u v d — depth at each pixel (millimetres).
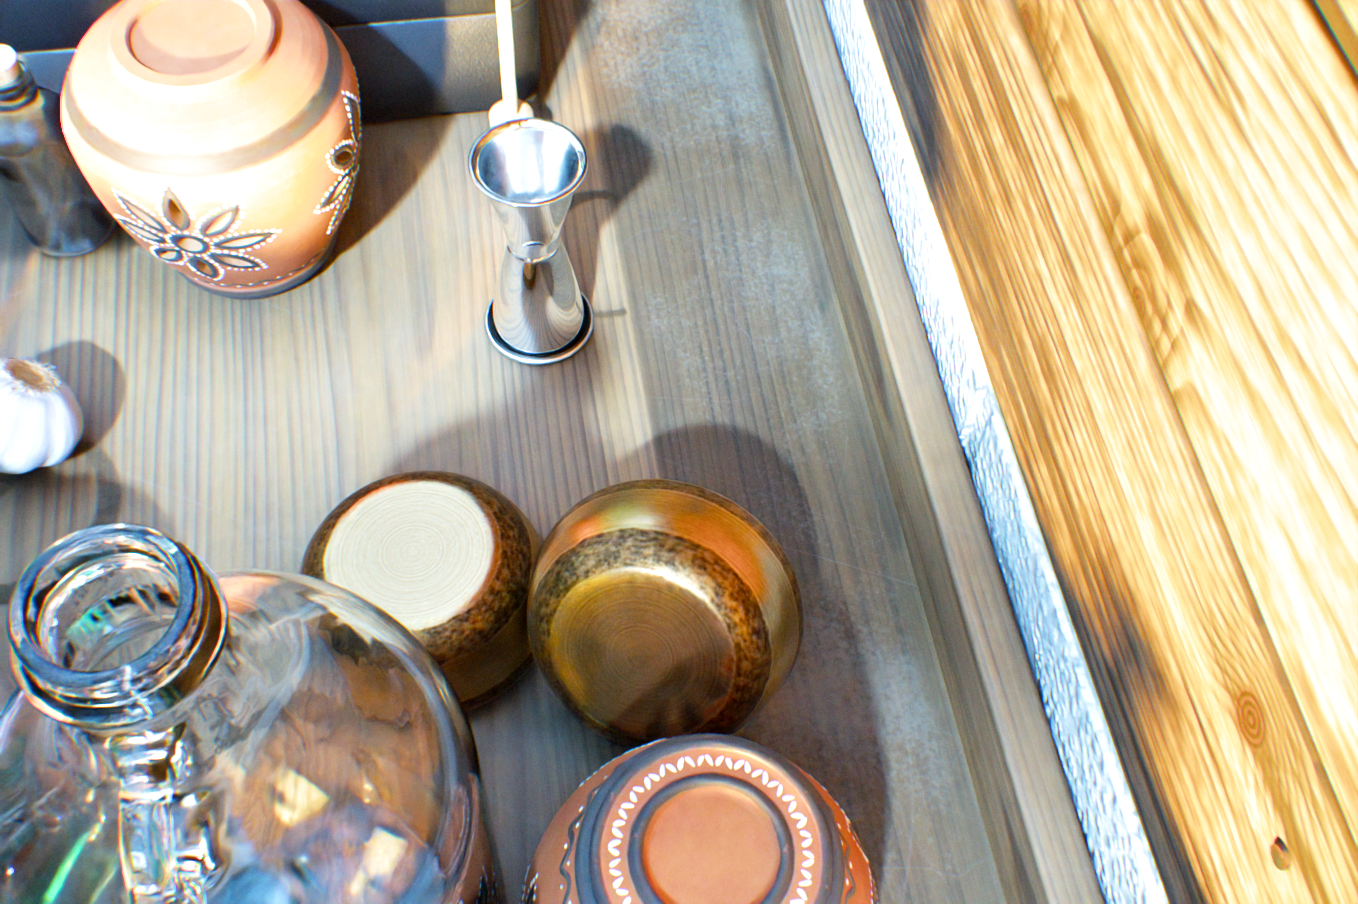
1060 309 472
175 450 616
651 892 400
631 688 512
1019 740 508
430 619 532
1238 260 358
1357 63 301
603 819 412
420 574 543
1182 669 415
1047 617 516
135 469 611
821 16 697
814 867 407
